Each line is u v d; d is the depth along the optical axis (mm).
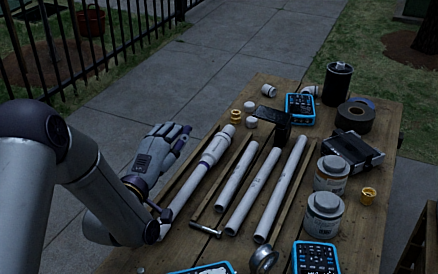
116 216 625
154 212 899
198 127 2485
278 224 862
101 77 2862
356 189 972
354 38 3705
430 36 3365
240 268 786
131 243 672
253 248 825
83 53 3309
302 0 4516
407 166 2224
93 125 2480
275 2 4441
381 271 1675
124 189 631
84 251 1726
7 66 3017
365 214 907
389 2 4539
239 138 1128
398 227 1869
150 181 793
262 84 1381
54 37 3587
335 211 818
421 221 1378
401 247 1776
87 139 552
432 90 2935
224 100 2749
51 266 1662
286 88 1362
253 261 734
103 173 580
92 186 572
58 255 1707
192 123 2519
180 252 813
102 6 4224
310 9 4278
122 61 3230
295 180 977
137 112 2607
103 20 3590
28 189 425
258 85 1375
